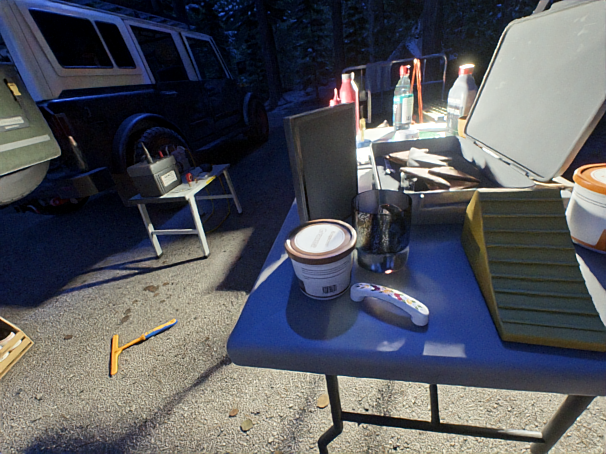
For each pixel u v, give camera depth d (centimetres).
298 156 37.8
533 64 46.7
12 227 297.0
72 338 132.7
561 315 24.6
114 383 107.4
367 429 81.7
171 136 257.7
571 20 39.5
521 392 84.1
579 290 25.5
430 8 568.7
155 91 258.2
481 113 62.3
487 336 25.9
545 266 27.5
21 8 157.2
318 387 95.3
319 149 40.2
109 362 116.9
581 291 25.5
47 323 145.2
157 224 244.7
